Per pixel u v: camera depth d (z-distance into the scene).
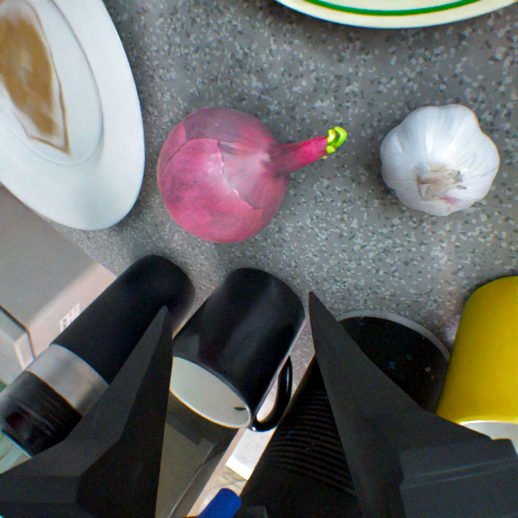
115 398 0.119
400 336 0.264
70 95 0.293
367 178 0.226
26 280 1.363
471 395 0.170
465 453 0.081
